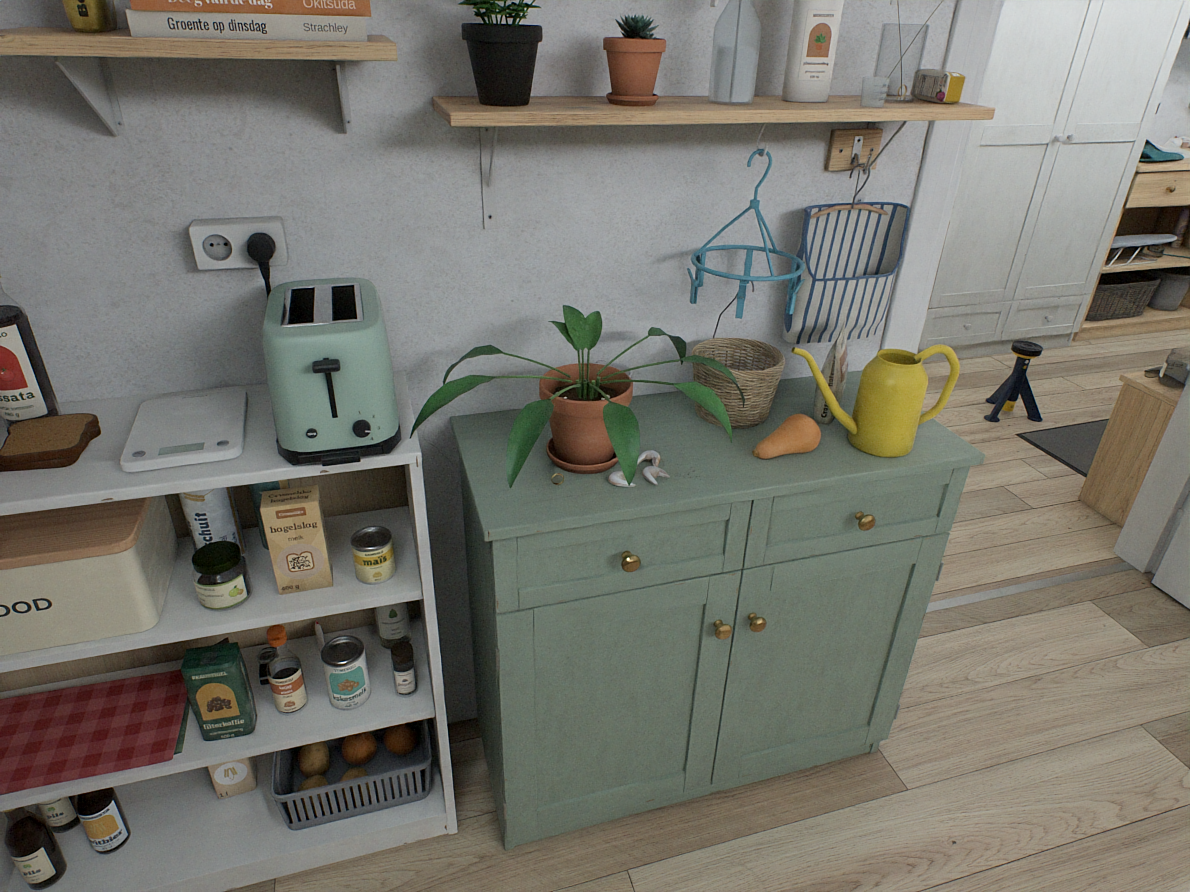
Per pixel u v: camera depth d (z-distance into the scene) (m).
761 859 1.530
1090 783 1.704
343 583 1.274
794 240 1.461
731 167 1.355
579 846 1.543
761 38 1.266
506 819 1.455
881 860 1.536
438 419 1.419
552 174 1.270
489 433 1.367
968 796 1.667
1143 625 2.154
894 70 1.359
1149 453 2.440
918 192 1.478
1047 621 2.157
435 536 1.539
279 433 1.046
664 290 1.430
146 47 0.857
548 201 1.289
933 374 3.621
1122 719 1.863
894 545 1.410
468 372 1.393
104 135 1.067
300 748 1.635
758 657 1.460
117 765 1.268
